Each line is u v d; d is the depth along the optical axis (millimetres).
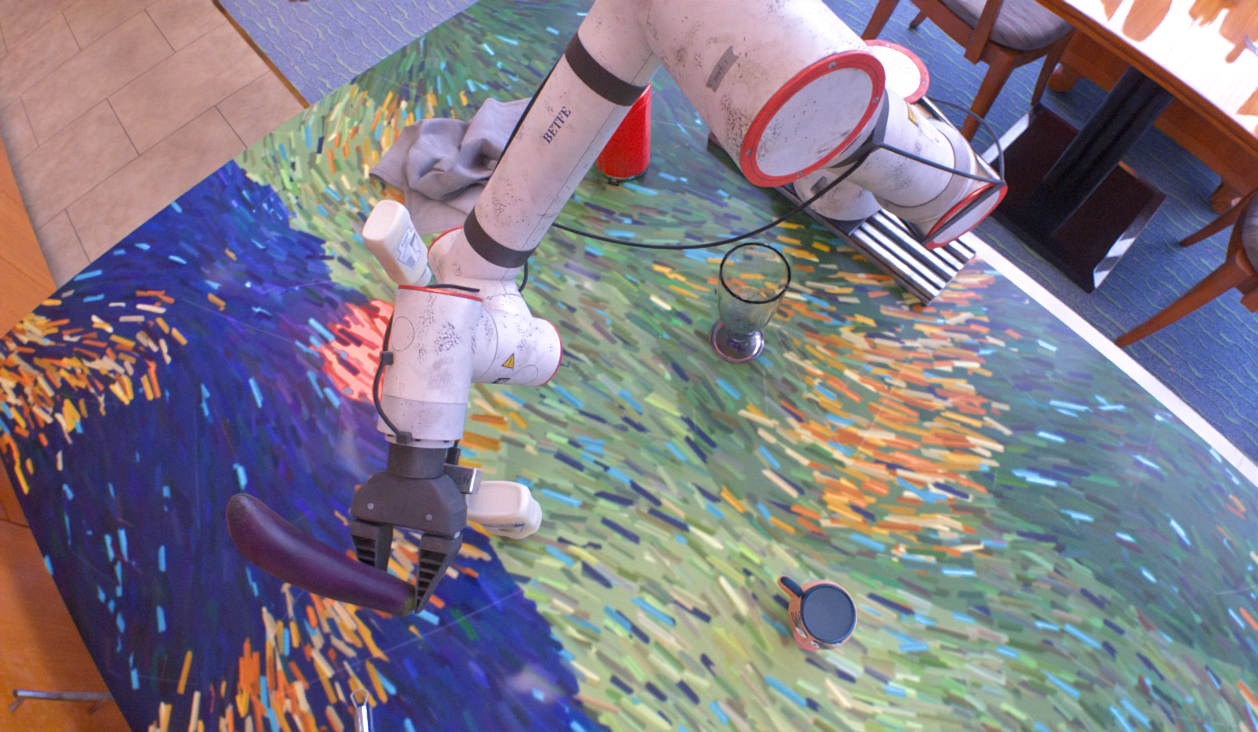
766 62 404
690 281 955
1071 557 790
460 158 973
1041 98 2092
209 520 809
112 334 921
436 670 741
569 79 558
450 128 1045
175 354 907
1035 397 880
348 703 724
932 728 713
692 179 1031
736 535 806
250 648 746
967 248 948
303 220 1002
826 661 746
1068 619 759
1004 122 2043
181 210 1014
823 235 988
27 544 902
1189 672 727
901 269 928
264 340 916
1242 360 1697
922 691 730
